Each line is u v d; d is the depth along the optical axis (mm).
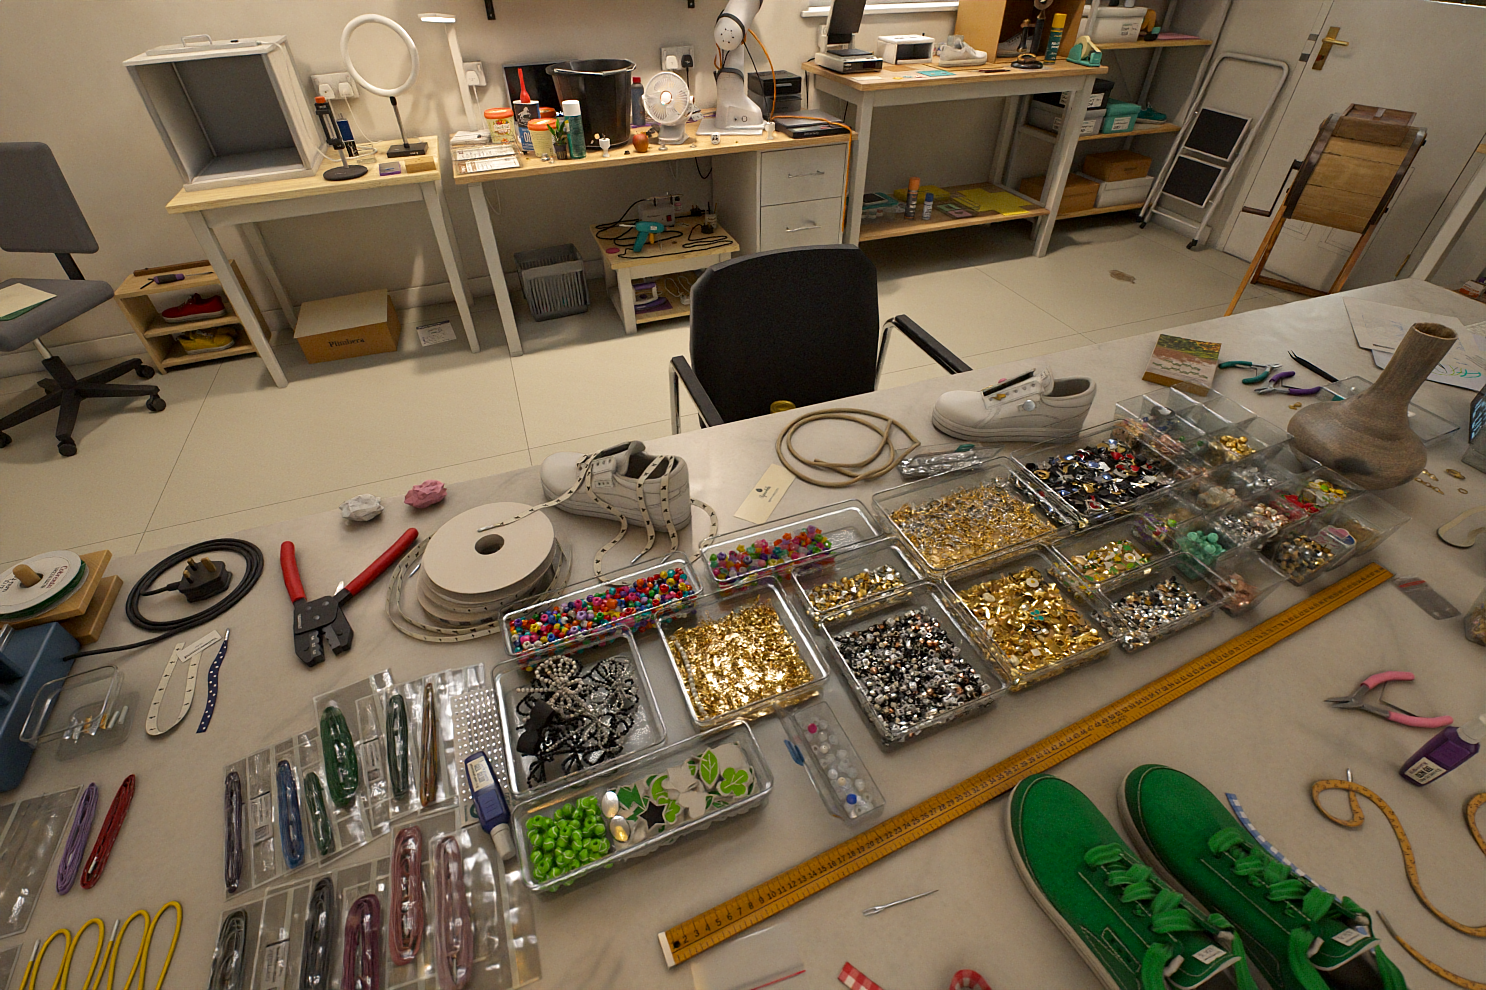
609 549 890
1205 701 705
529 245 3212
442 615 791
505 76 2721
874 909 562
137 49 2306
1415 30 2625
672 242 2857
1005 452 1039
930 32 3221
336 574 861
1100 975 514
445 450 2323
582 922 557
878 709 689
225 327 2869
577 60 2544
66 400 2387
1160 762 655
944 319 3027
